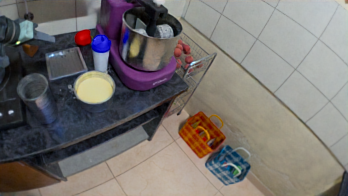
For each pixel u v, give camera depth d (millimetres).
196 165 1121
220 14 1061
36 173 430
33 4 584
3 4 474
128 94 615
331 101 555
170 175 1013
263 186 912
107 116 511
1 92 355
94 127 463
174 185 949
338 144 467
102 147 998
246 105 1025
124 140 1098
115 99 578
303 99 697
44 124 401
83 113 489
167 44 552
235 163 1100
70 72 602
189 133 1216
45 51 645
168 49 575
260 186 937
